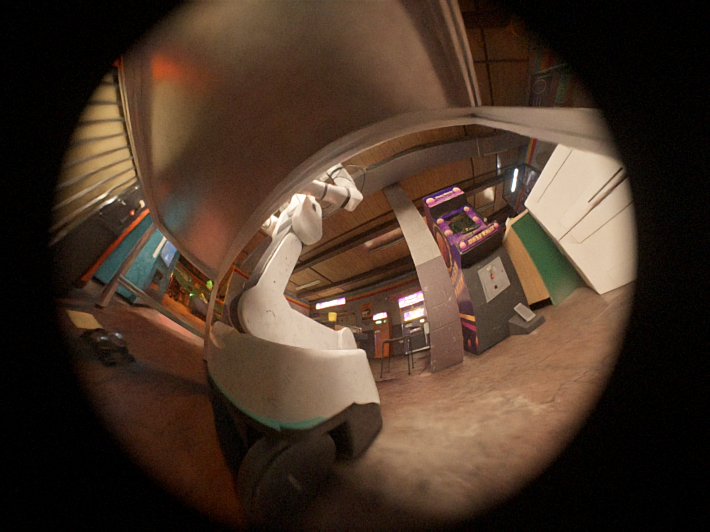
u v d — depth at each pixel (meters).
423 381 0.484
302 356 0.137
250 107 0.099
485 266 0.662
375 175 1.899
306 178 0.248
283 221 0.664
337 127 0.192
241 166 0.225
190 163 0.125
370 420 0.129
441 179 1.983
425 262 1.181
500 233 0.542
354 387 0.191
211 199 0.268
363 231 3.196
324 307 5.742
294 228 0.546
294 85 0.085
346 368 0.213
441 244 1.376
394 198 1.892
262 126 0.157
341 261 4.062
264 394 0.075
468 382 0.163
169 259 0.492
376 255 3.871
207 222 0.336
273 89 0.079
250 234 0.356
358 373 0.243
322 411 0.089
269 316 0.282
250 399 0.061
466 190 1.911
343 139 0.186
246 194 0.294
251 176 0.256
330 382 0.148
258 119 0.136
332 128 0.194
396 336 3.549
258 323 0.246
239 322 0.236
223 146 0.154
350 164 2.007
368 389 0.226
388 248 3.649
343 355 0.234
